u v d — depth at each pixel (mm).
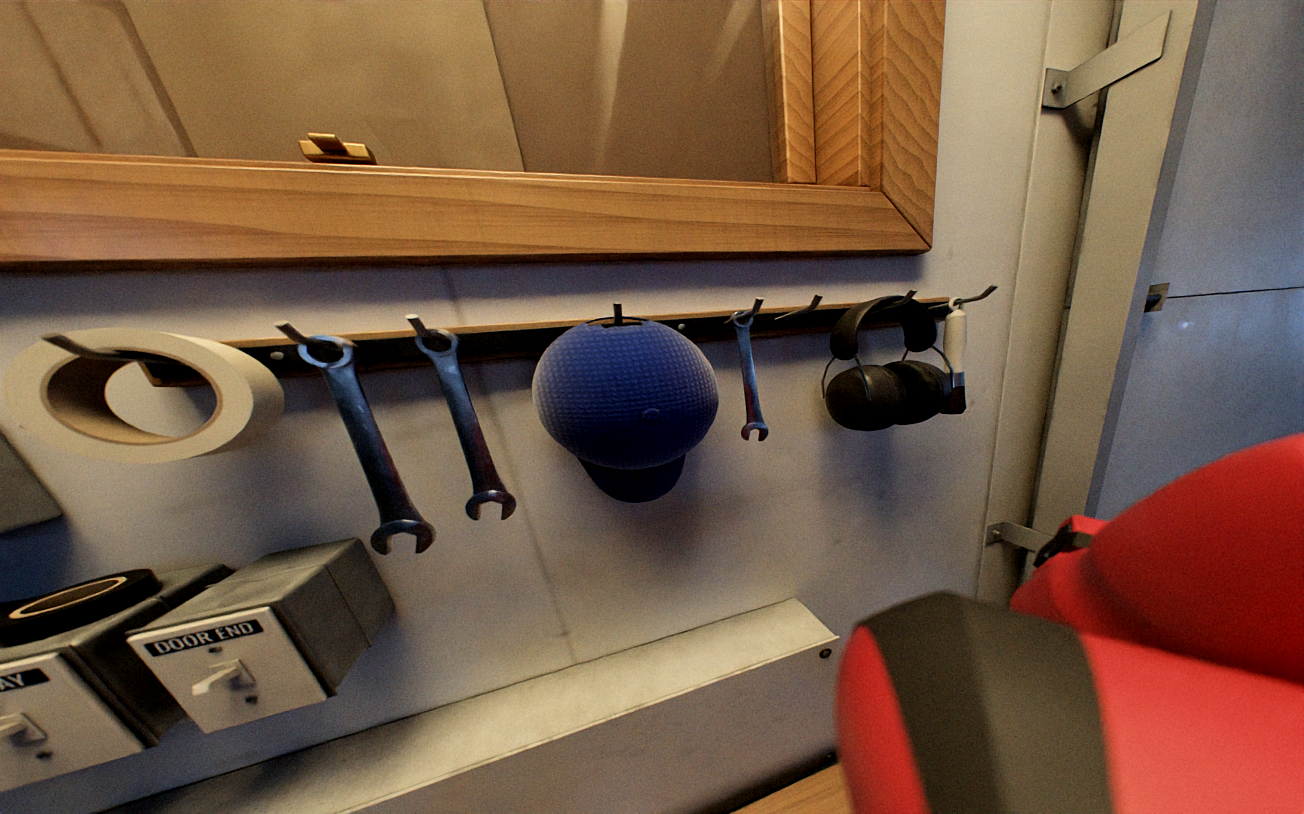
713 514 422
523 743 333
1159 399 542
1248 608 88
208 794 316
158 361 217
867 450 468
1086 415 465
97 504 261
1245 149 454
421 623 353
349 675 345
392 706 366
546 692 384
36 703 197
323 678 243
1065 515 512
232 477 280
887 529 518
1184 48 337
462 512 338
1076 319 452
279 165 241
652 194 299
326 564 268
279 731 339
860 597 539
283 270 258
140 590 239
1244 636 91
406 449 310
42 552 259
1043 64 392
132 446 206
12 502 232
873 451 471
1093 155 432
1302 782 55
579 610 402
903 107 344
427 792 306
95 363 205
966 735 66
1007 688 70
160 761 316
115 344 198
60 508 256
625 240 302
